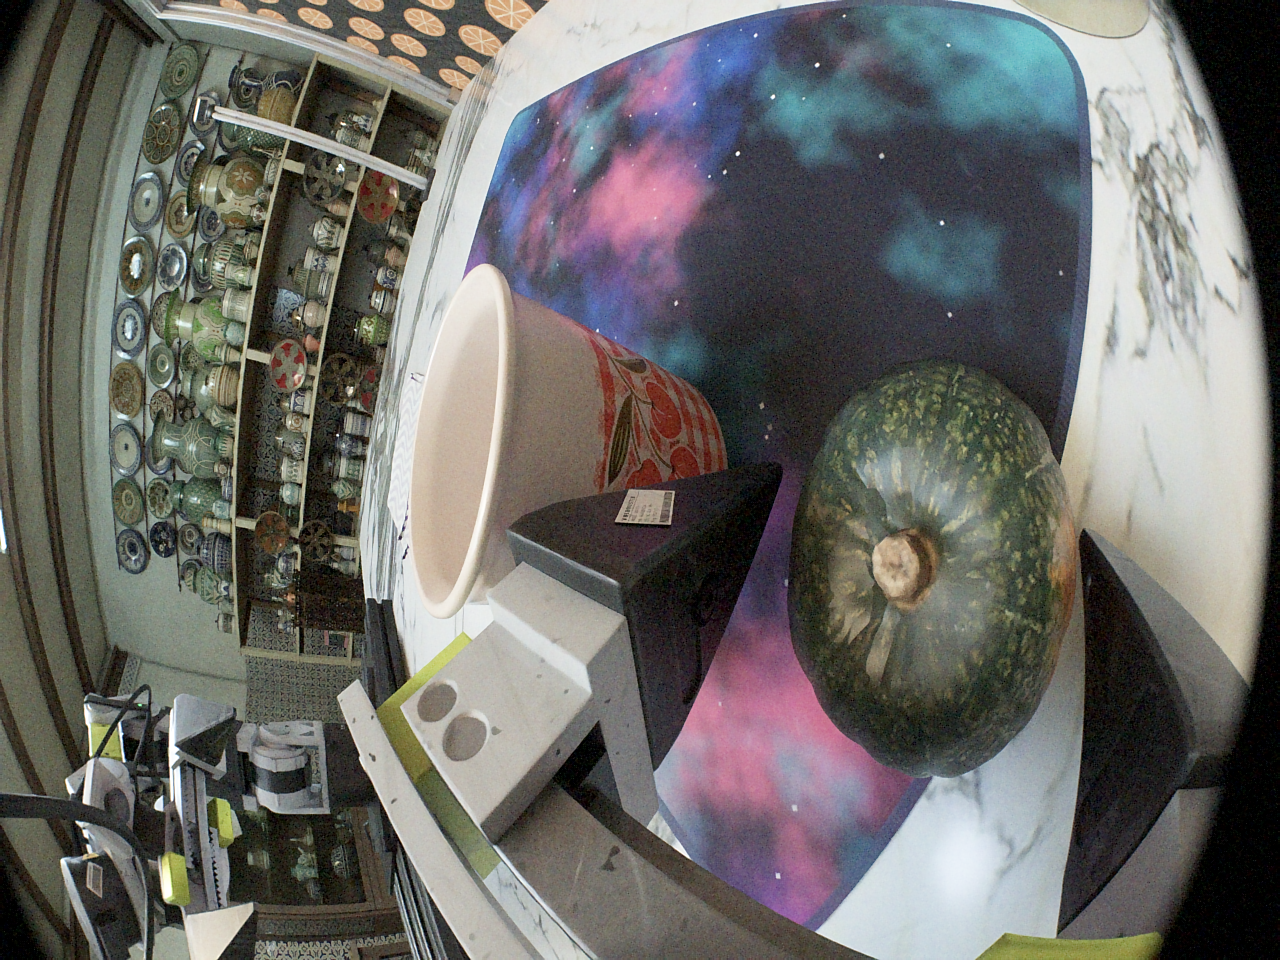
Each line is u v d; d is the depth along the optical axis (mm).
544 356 95
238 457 2080
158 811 106
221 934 81
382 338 2429
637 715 58
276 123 570
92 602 1586
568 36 336
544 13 416
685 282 177
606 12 281
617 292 215
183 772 135
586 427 99
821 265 126
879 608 64
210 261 1715
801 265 132
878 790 89
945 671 50
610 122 244
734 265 157
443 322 129
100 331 1393
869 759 94
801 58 133
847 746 100
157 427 1729
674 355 178
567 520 69
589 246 243
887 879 81
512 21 478
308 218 2297
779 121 142
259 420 2491
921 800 80
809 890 97
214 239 1856
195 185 1461
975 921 53
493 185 418
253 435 2488
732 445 150
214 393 1844
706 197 172
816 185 128
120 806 79
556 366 97
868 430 70
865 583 67
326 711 3257
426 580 117
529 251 311
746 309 150
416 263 760
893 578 54
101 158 964
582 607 56
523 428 88
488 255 389
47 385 834
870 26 105
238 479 2141
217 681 2651
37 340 689
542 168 318
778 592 128
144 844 86
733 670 137
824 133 125
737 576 79
